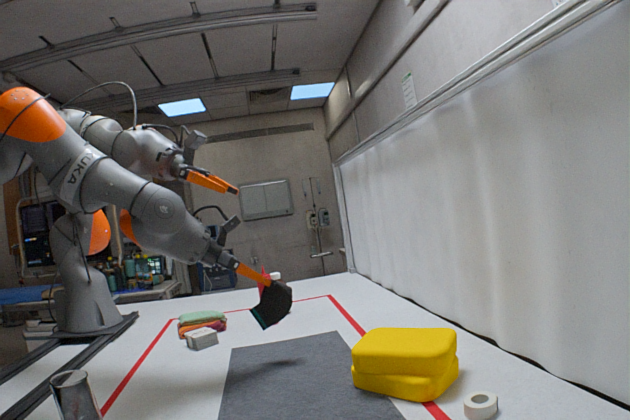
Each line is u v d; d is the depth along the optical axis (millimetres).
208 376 801
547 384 510
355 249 1882
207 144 5657
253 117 5779
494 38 1541
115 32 2508
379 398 603
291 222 5768
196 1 2406
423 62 2315
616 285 415
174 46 3031
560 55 469
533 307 612
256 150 5757
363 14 3012
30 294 2545
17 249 5010
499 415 469
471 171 786
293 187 5803
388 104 3089
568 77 464
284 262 5718
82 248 1159
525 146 594
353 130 4343
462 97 769
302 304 1403
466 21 1730
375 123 3512
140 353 988
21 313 5034
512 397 507
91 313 1141
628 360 383
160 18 2518
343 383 688
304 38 3359
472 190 791
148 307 1640
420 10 2101
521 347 645
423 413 531
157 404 660
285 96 5113
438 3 1884
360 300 1335
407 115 978
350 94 4173
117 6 2203
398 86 2807
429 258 1045
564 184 506
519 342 651
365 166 1541
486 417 468
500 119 652
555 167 520
